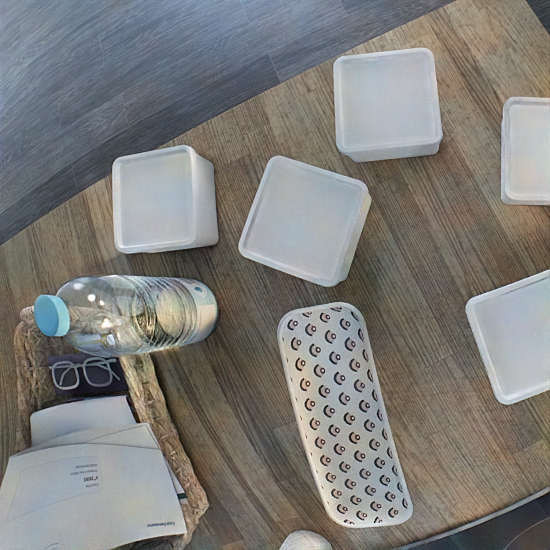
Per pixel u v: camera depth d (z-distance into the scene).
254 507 0.425
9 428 0.434
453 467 0.456
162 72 1.595
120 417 0.387
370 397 0.476
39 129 1.519
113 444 0.368
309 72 0.614
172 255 0.534
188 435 0.456
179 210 0.489
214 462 0.445
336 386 0.483
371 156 0.545
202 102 1.557
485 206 0.558
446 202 0.560
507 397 0.427
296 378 0.479
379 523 0.411
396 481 0.440
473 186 0.566
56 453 0.357
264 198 0.495
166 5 1.690
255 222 0.486
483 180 0.568
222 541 0.401
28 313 0.370
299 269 0.471
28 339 0.420
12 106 1.552
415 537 0.420
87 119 1.534
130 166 0.505
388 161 0.576
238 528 0.410
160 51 1.624
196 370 0.487
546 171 0.505
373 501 0.434
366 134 0.519
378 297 0.523
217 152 0.578
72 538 0.334
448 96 0.603
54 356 0.431
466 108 0.598
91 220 0.544
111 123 1.530
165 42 1.636
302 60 1.607
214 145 0.581
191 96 1.564
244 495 0.431
